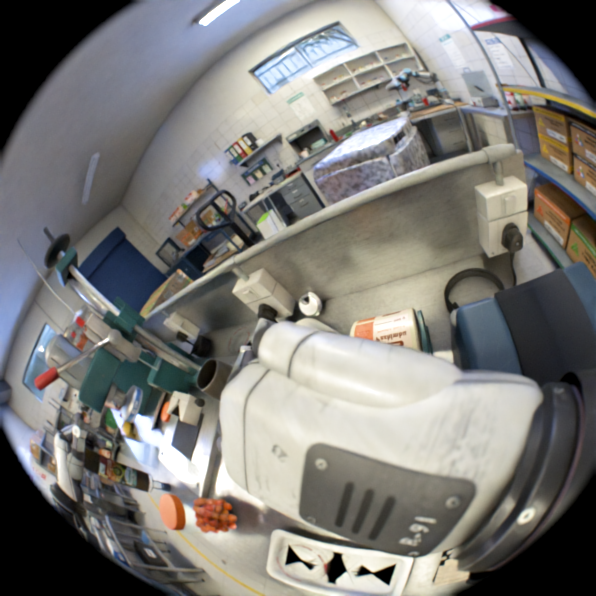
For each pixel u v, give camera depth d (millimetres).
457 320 161
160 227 4333
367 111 2250
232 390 60
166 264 4796
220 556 488
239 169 3193
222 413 62
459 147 1875
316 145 2543
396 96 1973
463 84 1081
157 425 563
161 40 543
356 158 1050
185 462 358
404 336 206
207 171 3232
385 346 54
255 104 2313
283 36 1398
